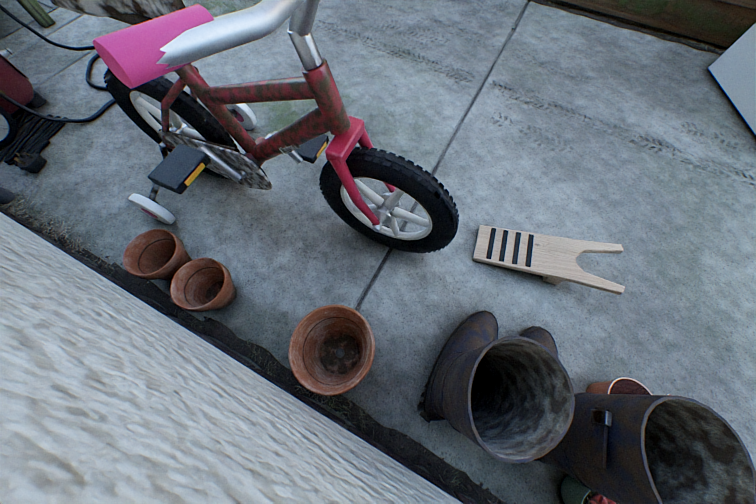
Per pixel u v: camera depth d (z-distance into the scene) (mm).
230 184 828
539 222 795
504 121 953
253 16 244
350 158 502
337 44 1107
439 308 691
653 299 709
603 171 873
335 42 1112
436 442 578
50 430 128
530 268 689
